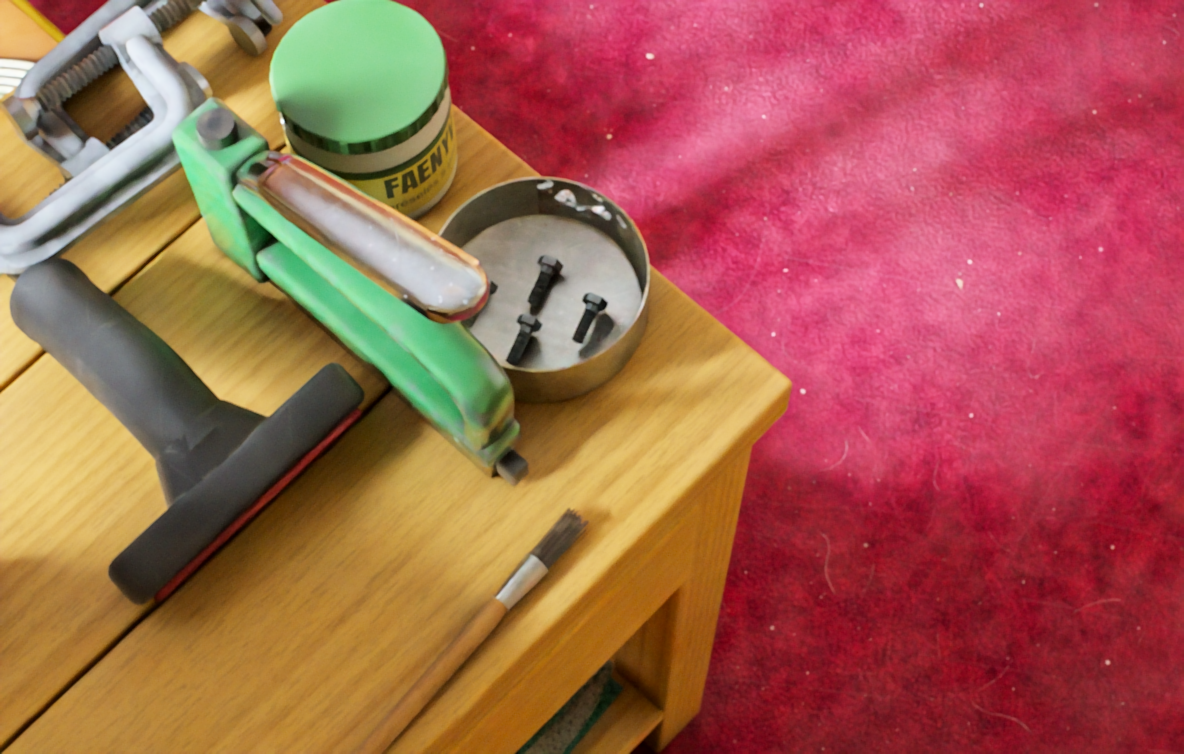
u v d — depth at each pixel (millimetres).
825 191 1456
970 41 1518
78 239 781
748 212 1448
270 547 749
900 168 1464
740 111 1489
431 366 692
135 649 730
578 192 788
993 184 1458
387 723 708
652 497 757
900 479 1349
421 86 751
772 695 1279
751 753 1262
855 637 1297
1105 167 1464
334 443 770
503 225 811
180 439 717
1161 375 1383
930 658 1289
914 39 1519
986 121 1484
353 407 741
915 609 1305
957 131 1479
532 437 769
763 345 1397
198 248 810
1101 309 1408
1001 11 1532
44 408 777
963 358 1391
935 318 1406
